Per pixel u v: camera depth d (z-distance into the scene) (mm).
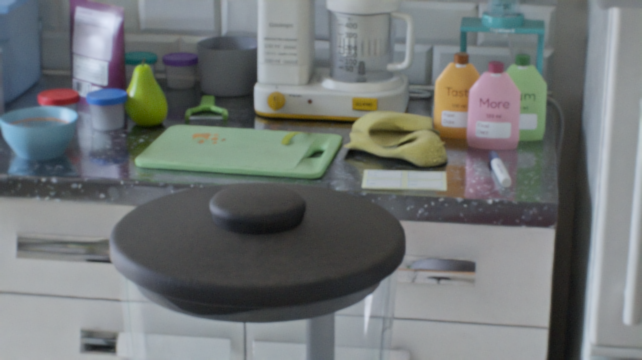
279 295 613
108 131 2195
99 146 2117
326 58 2469
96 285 2038
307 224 673
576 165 2473
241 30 2476
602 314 1831
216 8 2471
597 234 1803
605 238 1797
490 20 2209
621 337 1837
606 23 1817
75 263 2031
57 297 2055
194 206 703
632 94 1732
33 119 2113
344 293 626
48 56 2545
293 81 2276
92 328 2040
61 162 2040
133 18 2499
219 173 1995
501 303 1954
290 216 659
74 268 2034
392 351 1976
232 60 2371
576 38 2401
